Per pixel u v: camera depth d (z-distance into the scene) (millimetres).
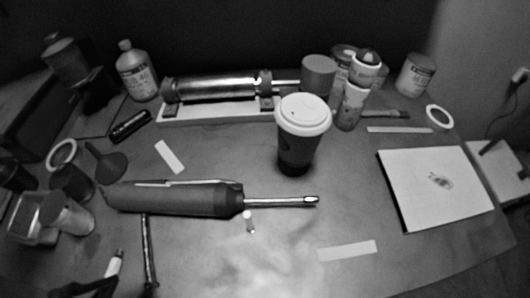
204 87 489
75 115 571
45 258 302
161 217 381
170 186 367
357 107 448
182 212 353
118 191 351
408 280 305
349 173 444
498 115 955
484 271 926
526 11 423
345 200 406
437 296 892
